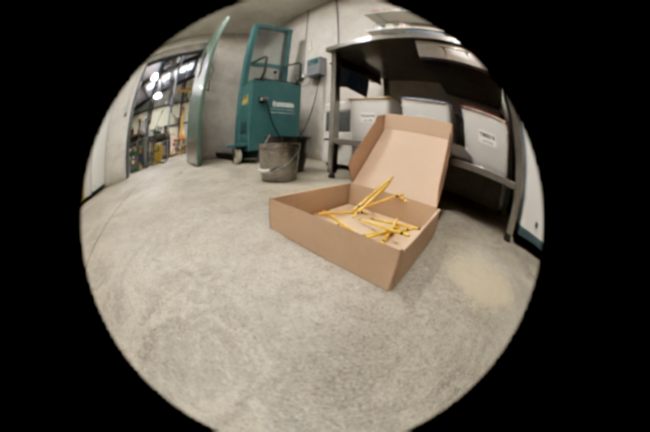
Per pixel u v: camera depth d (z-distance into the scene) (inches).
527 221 12.65
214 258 13.78
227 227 18.97
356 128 40.17
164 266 11.70
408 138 24.88
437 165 20.49
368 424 3.26
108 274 8.03
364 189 24.78
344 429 3.18
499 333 4.99
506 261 12.36
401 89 46.22
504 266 11.64
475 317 7.51
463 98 30.88
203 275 11.72
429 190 19.72
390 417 3.36
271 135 44.46
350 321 9.20
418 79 38.45
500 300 7.76
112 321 4.40
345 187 25.61
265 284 11.74
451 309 8.89
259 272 12.82
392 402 4.21
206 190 32.93
